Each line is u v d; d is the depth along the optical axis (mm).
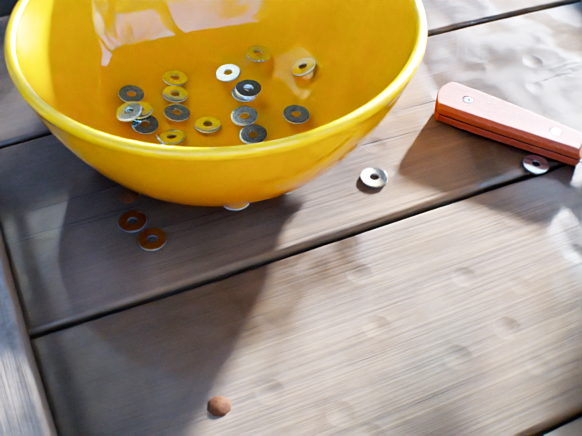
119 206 552
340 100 589
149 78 615
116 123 578
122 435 438
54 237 532
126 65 612
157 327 487
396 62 542
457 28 704
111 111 584
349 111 574
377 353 477
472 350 479
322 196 561
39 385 409
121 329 485
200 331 485
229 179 460
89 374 463
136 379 462
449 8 719
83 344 477
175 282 510
